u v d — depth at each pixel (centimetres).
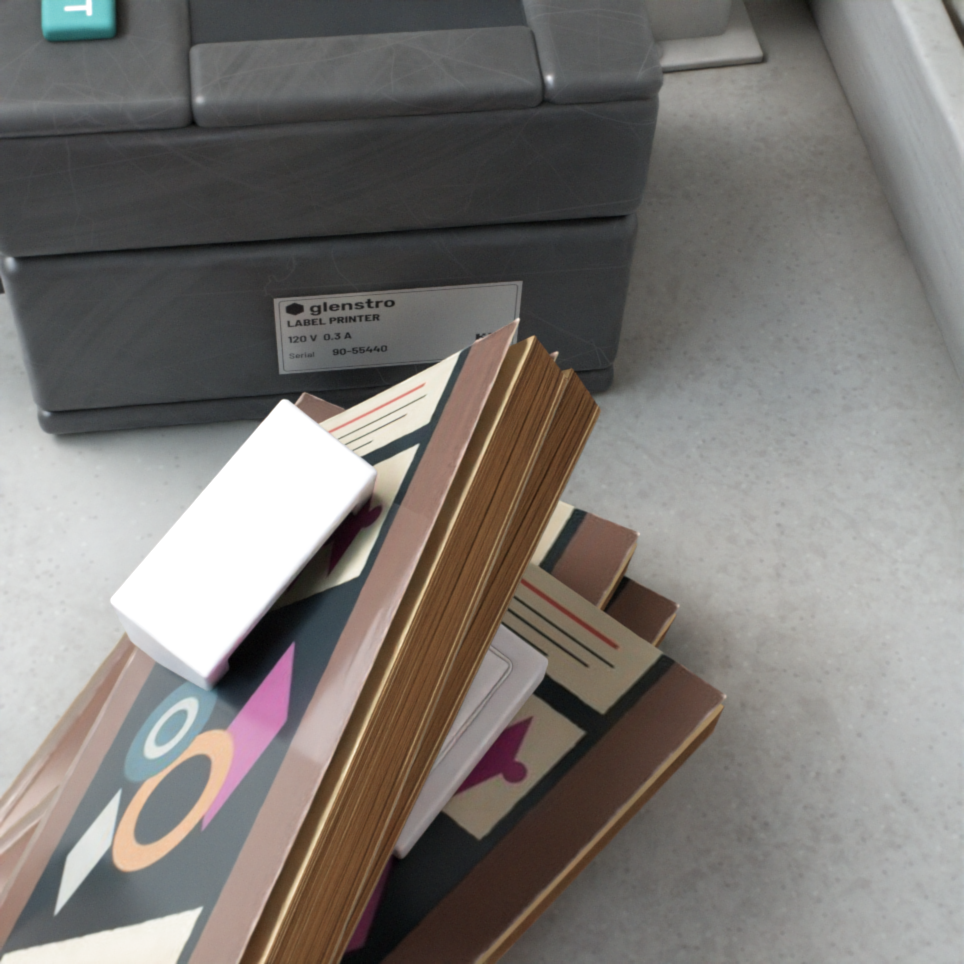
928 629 54.7
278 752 35.9
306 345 54.3
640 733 45.8
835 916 49.7
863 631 54.5
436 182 49.3
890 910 49.9
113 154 46.9
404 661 36.2
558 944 48.9
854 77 65.2
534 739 45.9
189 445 57.0
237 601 38.2
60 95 45.9
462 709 43.1
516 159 49.0
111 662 49.3
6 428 57.1
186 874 35.2
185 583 38.2
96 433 57.1
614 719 46.1
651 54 47.7
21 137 46.2
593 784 45.0
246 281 51.6
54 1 46.9
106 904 36.7
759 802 51.4
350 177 48.7
